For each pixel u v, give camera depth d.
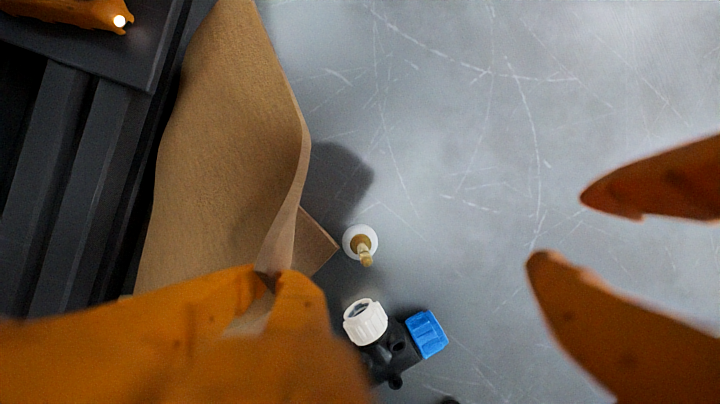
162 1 0.122
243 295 0.082
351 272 0.184
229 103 0.128
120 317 0.051
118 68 0.123
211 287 0.069
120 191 0.145
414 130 0.180
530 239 0.190
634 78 0.186
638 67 0.186
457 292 0.189
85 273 0.141
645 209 0.055
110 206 0.142
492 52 0.179
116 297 0.172
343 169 0.179
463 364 0.193
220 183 0.128
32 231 0.133
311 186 0.178
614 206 0.058
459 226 0.186
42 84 0.127
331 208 0.180
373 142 0.179
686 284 0.199
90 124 0.130
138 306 0.056
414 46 0.176
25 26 0.120
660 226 0.195
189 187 0.131
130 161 0.145
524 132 0.184
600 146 0.188
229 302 0.077
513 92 0.182
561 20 0.180
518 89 0.182
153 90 0.128
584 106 0.185
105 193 0.136
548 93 0.183
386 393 0.191
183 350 0.061
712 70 0.189
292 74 0.173
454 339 0.192
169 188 0.135
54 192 0.136
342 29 0.172
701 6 0.185
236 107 0.127
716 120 0.192
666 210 0.052
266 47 0.123
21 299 0.138
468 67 0.179
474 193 0.185
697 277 0.199
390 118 0.178
